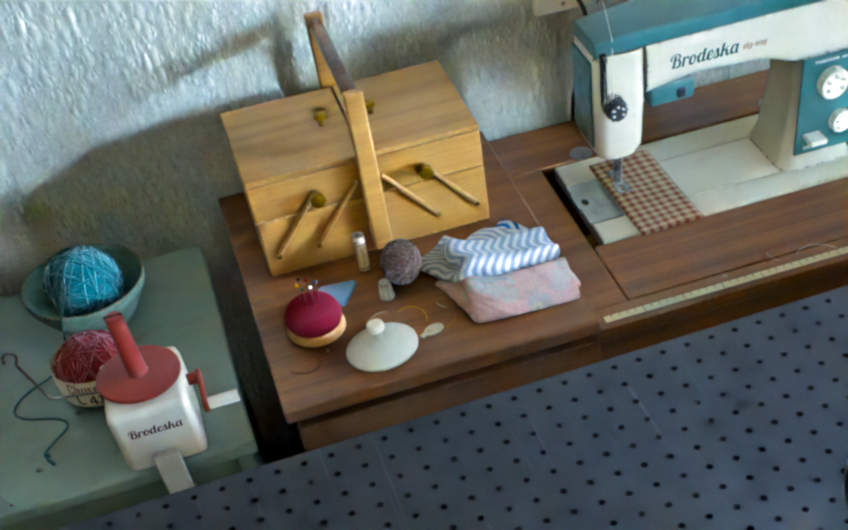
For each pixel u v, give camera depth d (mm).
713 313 1378
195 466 1305
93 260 1392
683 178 1507
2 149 1409
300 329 1293
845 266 1382
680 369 1082
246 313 1693
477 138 1363
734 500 973
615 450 1021
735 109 1605
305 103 1412
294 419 1259
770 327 1110
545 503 987
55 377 1324
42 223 1492
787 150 1488
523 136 1602
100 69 1381
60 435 1335
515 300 1309
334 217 1367
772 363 1078
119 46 1369
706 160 1530
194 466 1304
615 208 1476
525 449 1030
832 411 1031
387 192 1374
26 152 1421
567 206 1709
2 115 1381
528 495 994
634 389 1069
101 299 1400
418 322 1327
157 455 1269
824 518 953
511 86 1576
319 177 1331
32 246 1510
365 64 1485
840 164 1501
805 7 1350
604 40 1303
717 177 1503
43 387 1396
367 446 1048
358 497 1008
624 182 1495
